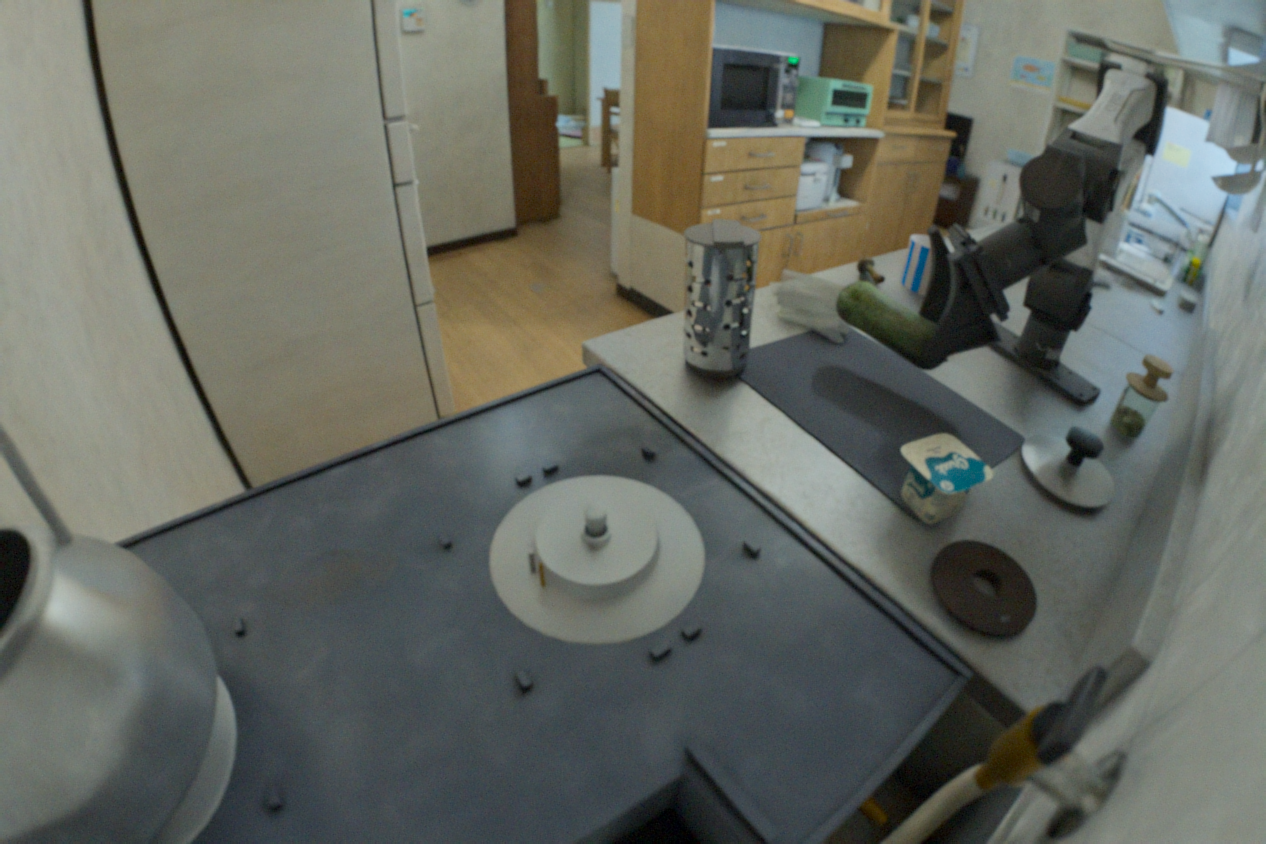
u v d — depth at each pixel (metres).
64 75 0.588
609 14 5.783
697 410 0.533
